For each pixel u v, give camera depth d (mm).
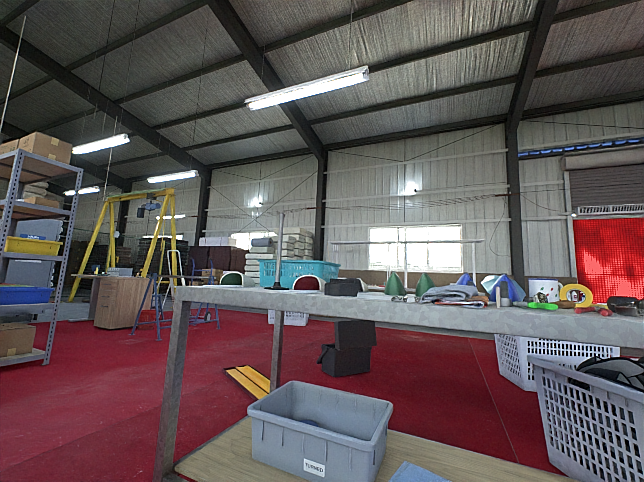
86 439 1398
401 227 8242
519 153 7357
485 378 2650
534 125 7206
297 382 1299
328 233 9159
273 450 969
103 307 4038
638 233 6024
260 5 5394
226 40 6181
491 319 599
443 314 638
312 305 776
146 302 4375
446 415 1848
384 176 8660
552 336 554
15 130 10321
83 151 4099
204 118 8847
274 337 1557
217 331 4235
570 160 6487
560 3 4843
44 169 2735
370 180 8830
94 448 1331
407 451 1091
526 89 5886
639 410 1024
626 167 6283
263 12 5507
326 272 1280
